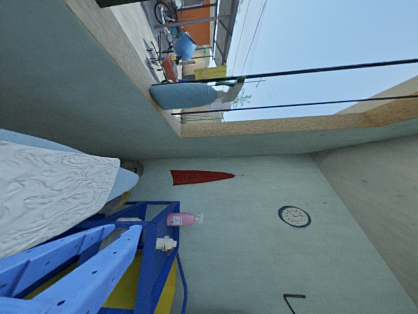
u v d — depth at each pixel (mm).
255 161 1175
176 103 286
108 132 417
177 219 773
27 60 149
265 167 1131
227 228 896
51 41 129
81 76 176
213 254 822
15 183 177
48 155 218
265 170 1115
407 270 641
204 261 806
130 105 255
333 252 769
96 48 137
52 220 213
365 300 654
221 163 1200
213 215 952
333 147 869
